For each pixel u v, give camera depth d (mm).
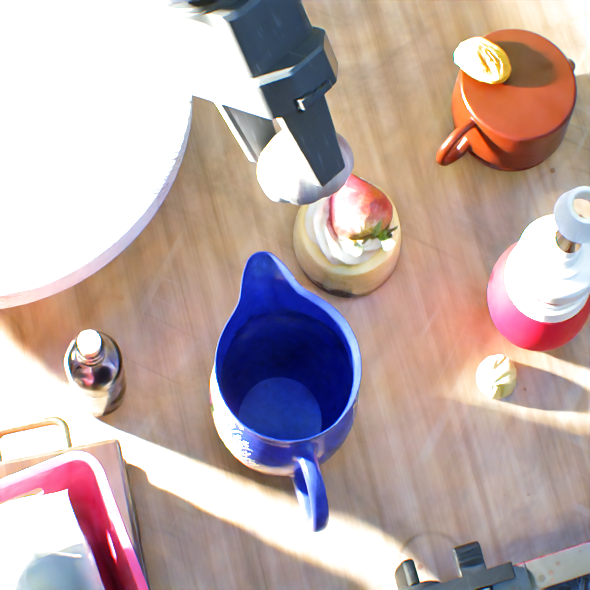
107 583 995
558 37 1225
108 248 1052
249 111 896
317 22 1218
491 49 1130
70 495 975
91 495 968
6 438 1093
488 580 984
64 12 1111
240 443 1016
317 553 1077
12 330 1120
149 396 1109
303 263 1132
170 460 1094
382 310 1140
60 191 1063
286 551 1077
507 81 1132
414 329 1136
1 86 1088
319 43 876
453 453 1107
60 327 1122
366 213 1091
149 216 1076
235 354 1080
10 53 1097
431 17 1225
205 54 900
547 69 1138
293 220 1160
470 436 1111
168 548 1073
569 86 1133
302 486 1058
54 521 878
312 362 1101
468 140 1151
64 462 935
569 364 1134
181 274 1141
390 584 1073
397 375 1124
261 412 1106
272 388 1112
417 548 1082
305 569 1073
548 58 1141
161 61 1101
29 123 1080
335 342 1062
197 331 1127
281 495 1090
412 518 1089
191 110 1101
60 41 1103
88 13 1111
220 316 1132
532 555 1084
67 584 892
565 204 976
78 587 900
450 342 1134
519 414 1119
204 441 1100
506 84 1131
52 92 1088
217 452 1098
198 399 1110
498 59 1127
